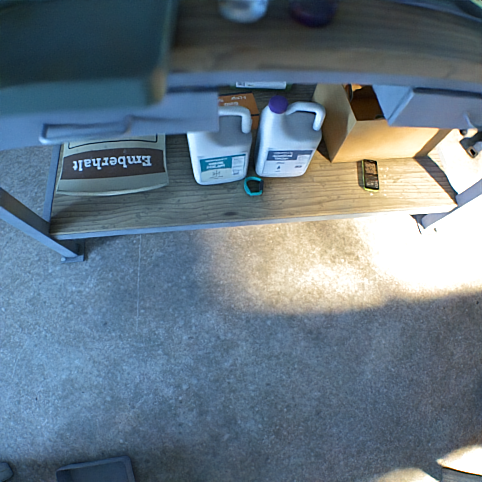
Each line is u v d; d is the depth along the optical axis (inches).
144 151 35.99
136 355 39.33
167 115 18.27
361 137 35.67
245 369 39.61
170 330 40.70
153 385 38.22
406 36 14.12
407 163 41.61
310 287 43.88
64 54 11.41
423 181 40.77
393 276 45.21
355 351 41.18
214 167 34.60
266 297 43.00
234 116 33.14
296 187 39.08
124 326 40.48
